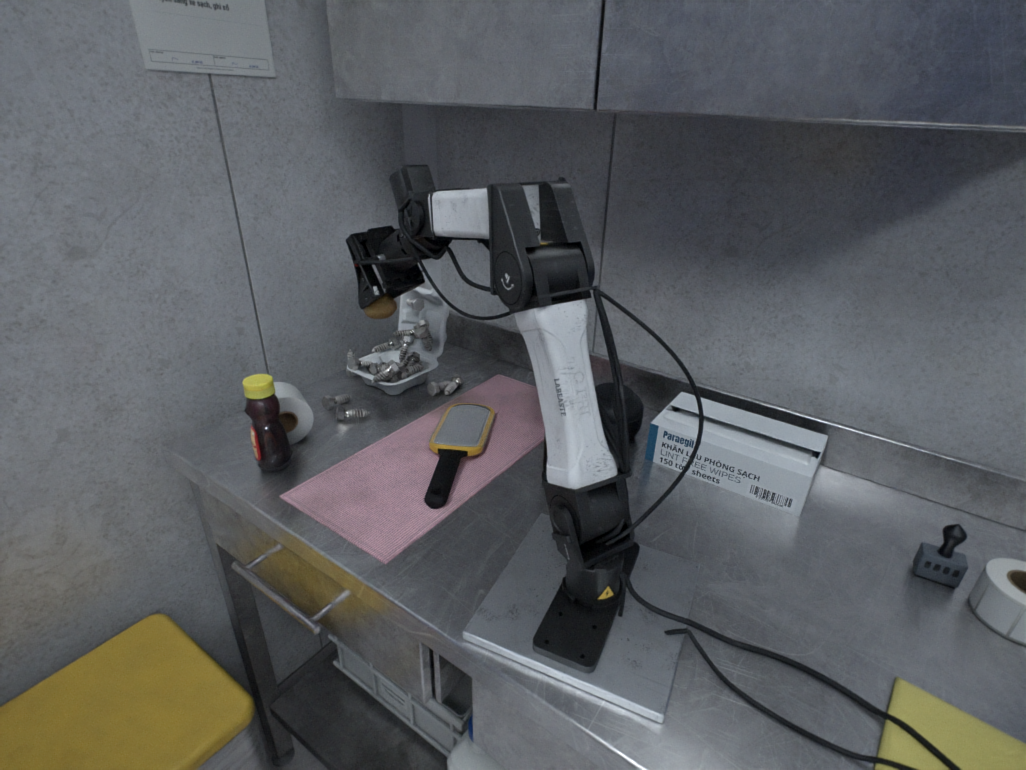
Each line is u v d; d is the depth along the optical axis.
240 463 0.882
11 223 0.739
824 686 0.574
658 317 1.092
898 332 0.869
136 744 0.783
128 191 0.837
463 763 0.905
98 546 0.945
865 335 0.897
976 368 0.829
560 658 0.571
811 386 0.973
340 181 1.132
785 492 0.814
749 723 0.536
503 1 0.712
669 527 0.784
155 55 0.815
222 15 0.872
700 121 0.923
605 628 0.602
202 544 1.107
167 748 0.780
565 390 0.573
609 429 0.641
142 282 0.887
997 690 0.577
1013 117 0.486
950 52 0.494
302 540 0.737
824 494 0.866
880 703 0.560
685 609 0.642
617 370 0.582
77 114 0.763
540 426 1.011
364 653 0.780
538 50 0.709
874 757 0.502
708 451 0.863
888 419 0.922
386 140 1.196
